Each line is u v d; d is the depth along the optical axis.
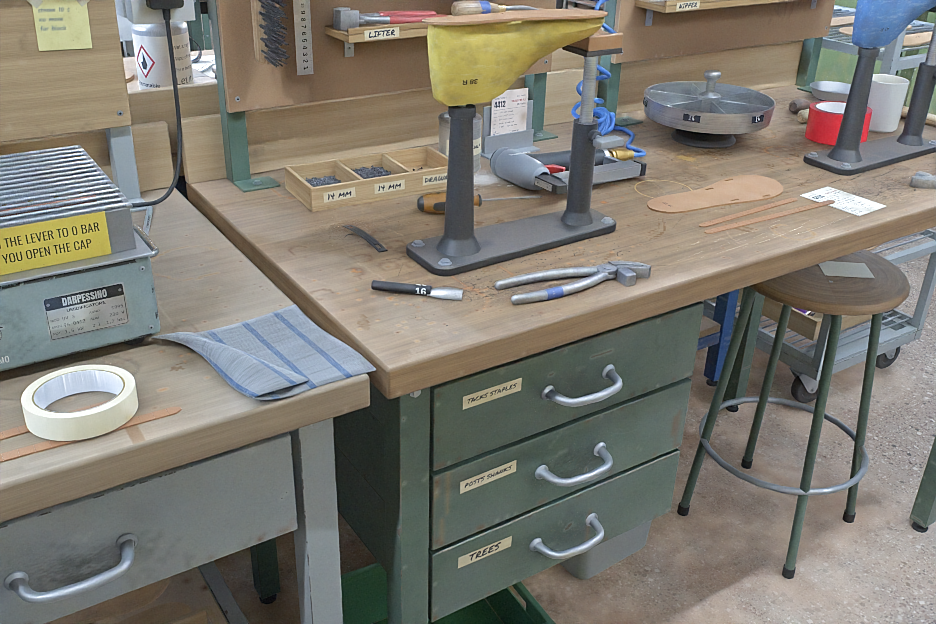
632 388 1.252
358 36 1.345
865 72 1.527
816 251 1.303
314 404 0.919
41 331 0.910
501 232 1.262
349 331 1.026
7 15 1.160
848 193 1.477
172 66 1.306
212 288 1.110
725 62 1.972
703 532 2.036
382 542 1.288
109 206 0.914
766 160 1.620
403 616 1.174
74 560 0.879
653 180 1.508
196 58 1.979
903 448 2.342
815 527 2.062
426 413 1.051
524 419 1.155
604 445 1.262
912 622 1.818
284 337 1.007
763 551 1.987
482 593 1.252
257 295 1.097
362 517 1.332
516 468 1.185
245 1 1.316
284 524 1.006
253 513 0.976
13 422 0.853
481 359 1.022
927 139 1.724
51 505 0.804
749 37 1.920
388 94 1.555
